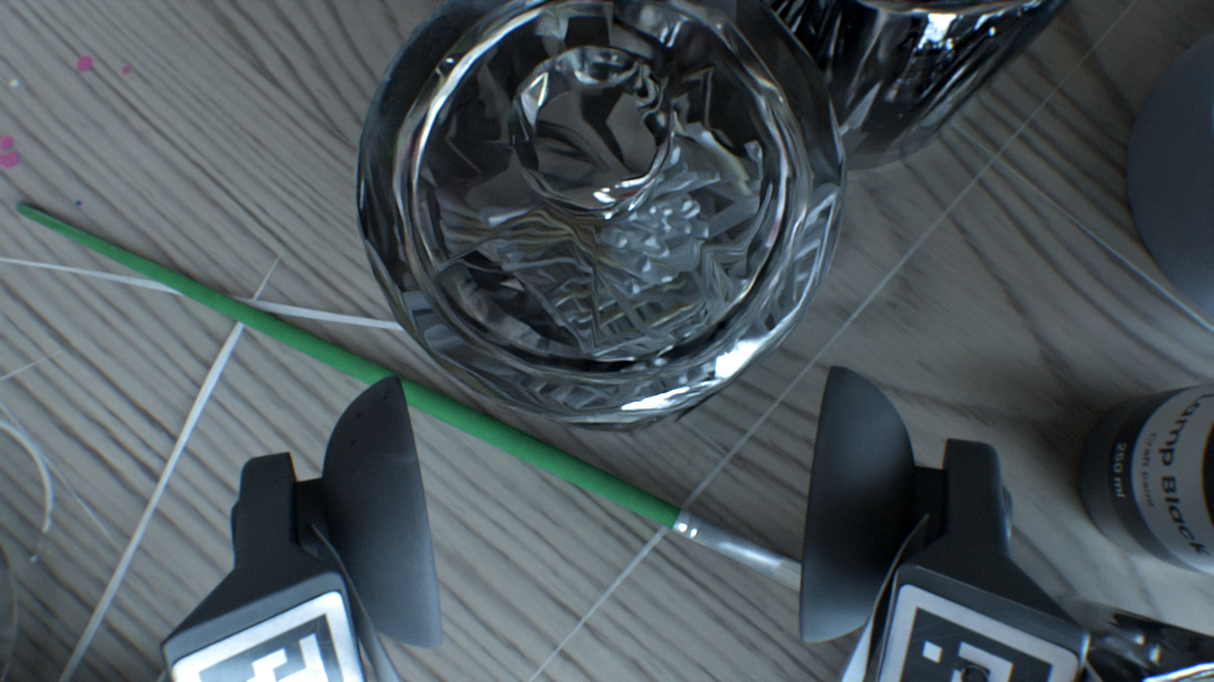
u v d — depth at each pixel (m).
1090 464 0.279
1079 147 0.301
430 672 0.291
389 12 0.319
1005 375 0.293
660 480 0.295
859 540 0.116
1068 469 0.289
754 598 0.289
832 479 0.116
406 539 0.117
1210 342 0.291
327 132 0.315
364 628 0.110
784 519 0.291
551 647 0.290
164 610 0.297
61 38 0.324
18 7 0.326
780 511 0.291
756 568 0.285
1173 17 0.305
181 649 0.094
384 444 0.120
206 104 0.319
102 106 0.320
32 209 0.312
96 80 0.322
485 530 0.296
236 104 0.318
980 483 0.116
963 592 0.098
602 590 0.291
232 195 0.314
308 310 0.306
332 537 0.124
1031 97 0.304
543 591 0.292
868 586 0.119
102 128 0.319
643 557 0.292
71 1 0.326
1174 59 0.303
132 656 0.296
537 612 0.292
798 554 0.290
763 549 0.281
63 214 0.316
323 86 0.317
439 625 0.123
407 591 0.119
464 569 0.295
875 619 0.107
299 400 0.304
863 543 0.117
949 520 0.110
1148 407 0.263
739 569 0.290
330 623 0.103
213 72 0.320
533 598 0.292
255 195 0.313
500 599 0.293
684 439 0.296
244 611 0.098
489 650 0.291
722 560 0.291
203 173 0.315
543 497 0.296
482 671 0.290
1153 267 0.295
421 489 0.117
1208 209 0.262
